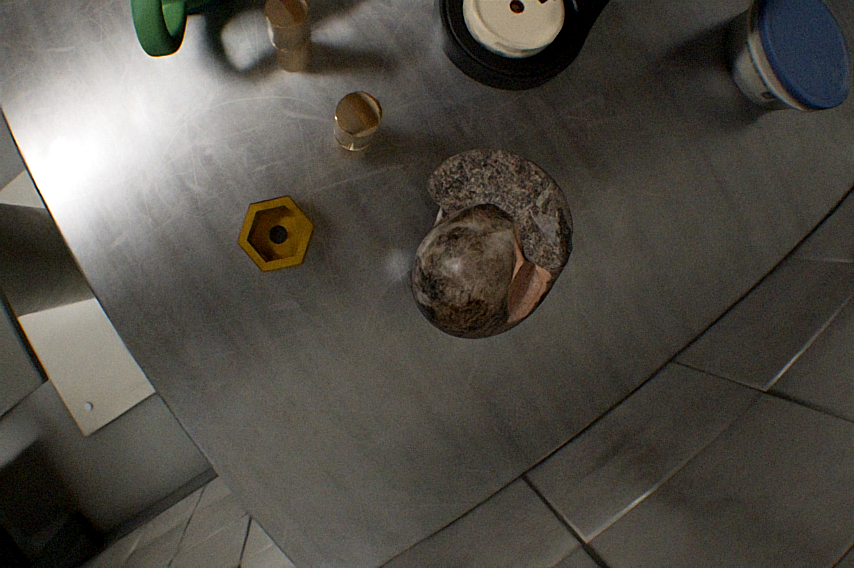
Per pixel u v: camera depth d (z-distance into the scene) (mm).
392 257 339
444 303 271
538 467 459
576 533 358
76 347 1084
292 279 332
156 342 322
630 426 429
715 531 276
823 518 226
